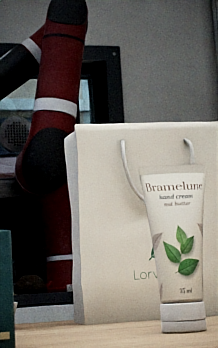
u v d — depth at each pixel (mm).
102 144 904
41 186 1857
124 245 885
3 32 2289
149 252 890
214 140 929
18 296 1781
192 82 2422
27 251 2461
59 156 1832
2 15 2296
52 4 1923
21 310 1778
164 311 612
